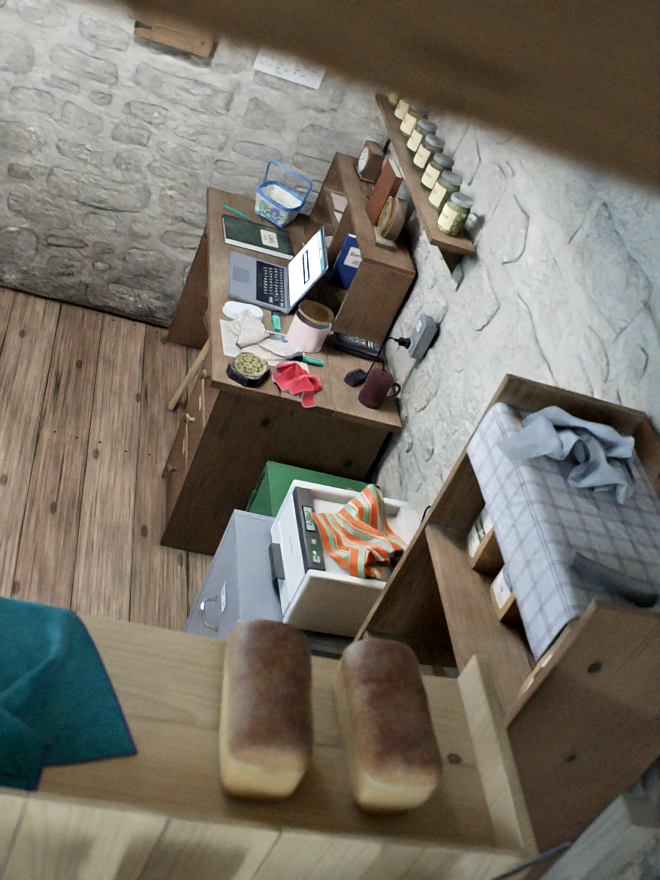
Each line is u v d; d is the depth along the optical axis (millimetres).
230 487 3717
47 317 4673
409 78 267
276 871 1319
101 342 4679
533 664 2137
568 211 2829
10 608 1446
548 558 1846
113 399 4402
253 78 4271
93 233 4627
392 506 2985
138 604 3595
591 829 1213
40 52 4104
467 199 3311
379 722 1383
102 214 4577
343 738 1446
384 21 257
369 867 1336
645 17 262
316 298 4066
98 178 4459
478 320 3230
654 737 1918
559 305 2774
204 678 1487
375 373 3557
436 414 3375
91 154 4392
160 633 1520
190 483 3687
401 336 3824
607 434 2080
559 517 1943
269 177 4556
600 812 2062
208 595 3100
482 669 1618
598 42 266
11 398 4163
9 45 4065
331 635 2791
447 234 3358
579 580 1815
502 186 3277
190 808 1314
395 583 2483
